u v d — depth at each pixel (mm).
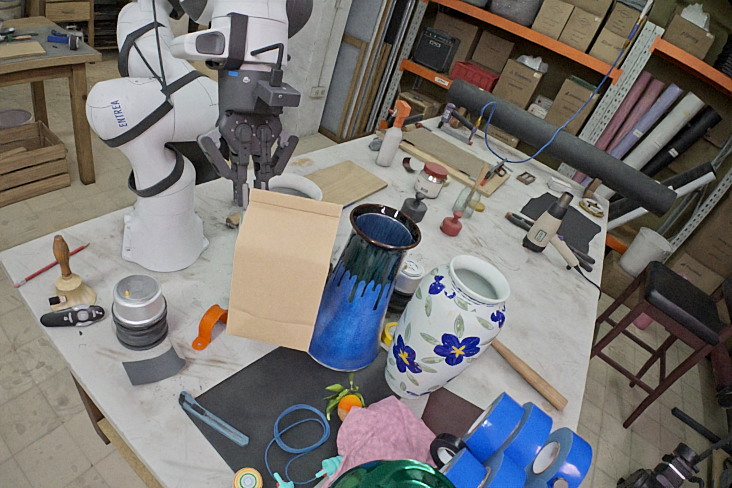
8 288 1470
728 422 2147
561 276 1269
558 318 1076
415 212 1222
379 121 3972
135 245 755
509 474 512
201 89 626
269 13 390
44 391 1225
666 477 1378
